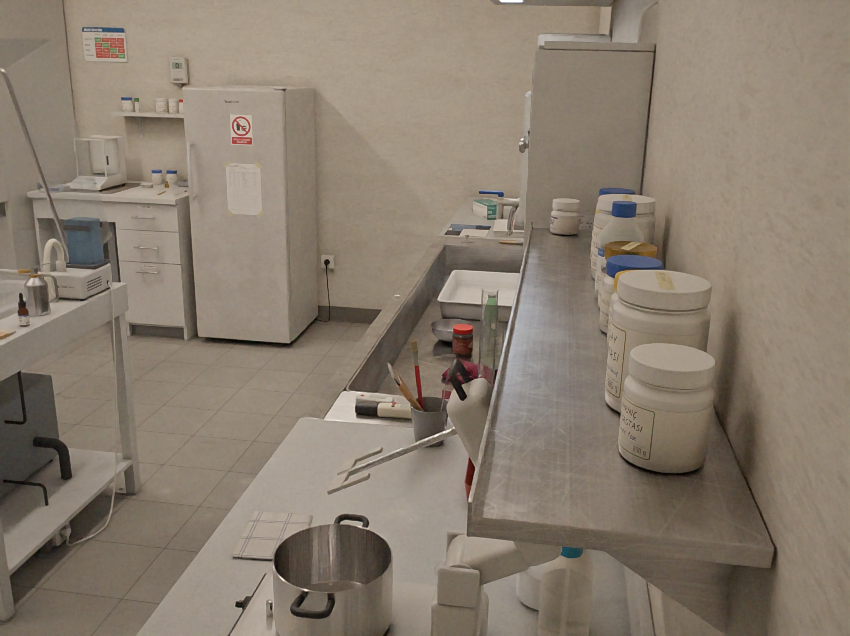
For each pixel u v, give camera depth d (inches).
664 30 58.70
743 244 29.57
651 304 29.55
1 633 99.41
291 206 192.64
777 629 22.40
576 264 54.92
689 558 23.32
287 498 62.42
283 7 200.64
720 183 34.55
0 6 185.81
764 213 26.89
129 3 206.38
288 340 198.09
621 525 23.77
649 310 29.67
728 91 34.20
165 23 206.39
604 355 37.73
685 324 29.48
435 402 73.11
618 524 23.82
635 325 30.00
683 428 26.23
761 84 28.52
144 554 115.84
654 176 58.67
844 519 18.09
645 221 48.77
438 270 144.13
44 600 105.60
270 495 62.79
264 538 56.79
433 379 102.51
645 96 64.39
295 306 200.87
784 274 24.08
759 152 28.14
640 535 23.37
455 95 200.14
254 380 179.39
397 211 210.81
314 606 40.29
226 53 206.11
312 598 40.18
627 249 42.51
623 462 27.56
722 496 25.52
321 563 46.48
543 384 34.13
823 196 21.04
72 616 102.71
